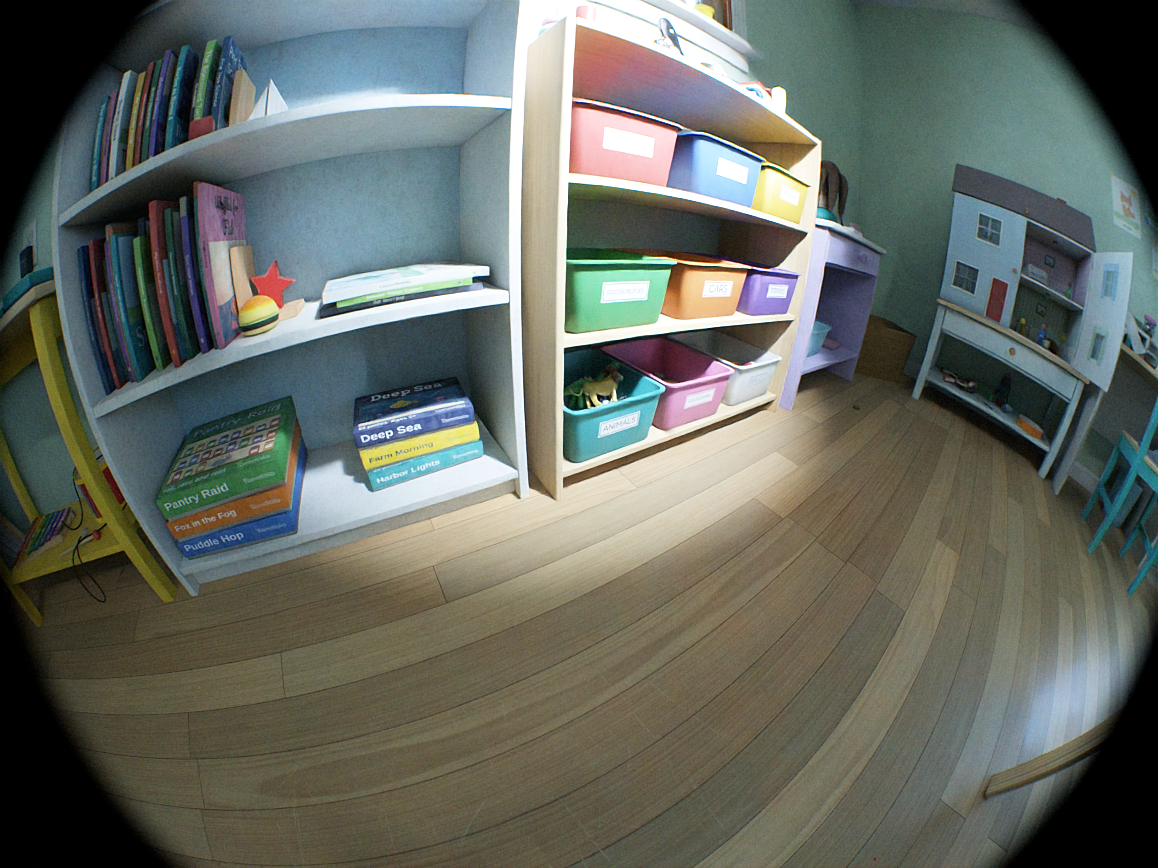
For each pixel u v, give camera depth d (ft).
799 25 2.594
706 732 1.154
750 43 2.534
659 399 2.743
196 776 0.436
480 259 2.034
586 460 2.480
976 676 0.965
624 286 2.009
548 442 2.278
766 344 3.520
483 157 1.680
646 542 2.134
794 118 3.413
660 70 1.551
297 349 2.005
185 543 1.220
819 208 3.312
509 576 1.880
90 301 0.534
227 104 0.739
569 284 1.862
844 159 4.375
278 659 1.183
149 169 0.479
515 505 2.369
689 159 1.874
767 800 0.835
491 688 1.324
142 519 0.959
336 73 1.243
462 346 2.710
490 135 1.544
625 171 1.704
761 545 2.093
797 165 2.534
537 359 2.125
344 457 2.308
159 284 0.781
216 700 0.838
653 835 0.776
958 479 2.601
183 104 0.509
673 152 1.944
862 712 1.074
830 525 2.211
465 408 2.203
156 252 0.710
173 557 1.162
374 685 1.230
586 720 1.226
